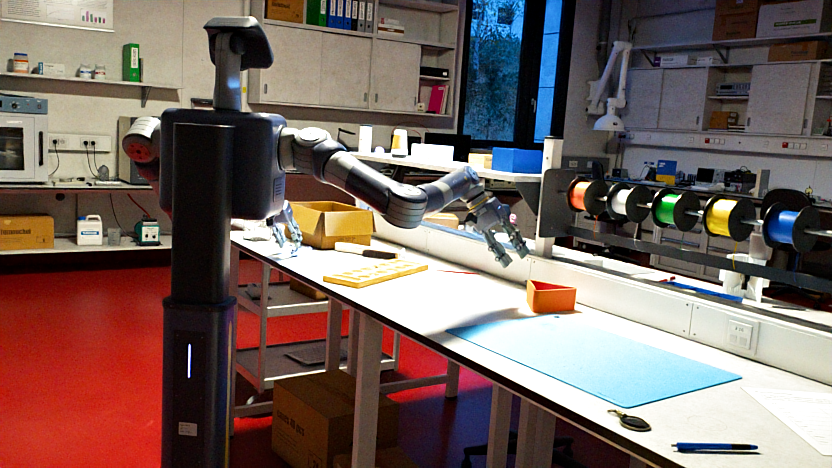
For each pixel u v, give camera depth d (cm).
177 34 647.5
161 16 638.0
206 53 663.4
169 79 649.9
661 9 874.8
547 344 161.8
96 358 396.3
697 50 834.1
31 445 290.9
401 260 244.8
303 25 672.5
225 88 182.1
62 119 609.8
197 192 168.9
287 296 351.4
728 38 763.2
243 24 180.1
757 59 772.4
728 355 163.0
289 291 361.8
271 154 178.8
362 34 705.4
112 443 297.0
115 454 287.7
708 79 788.2
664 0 870.8
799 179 725.2
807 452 113.2
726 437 117.0
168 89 650.9
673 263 769.5
